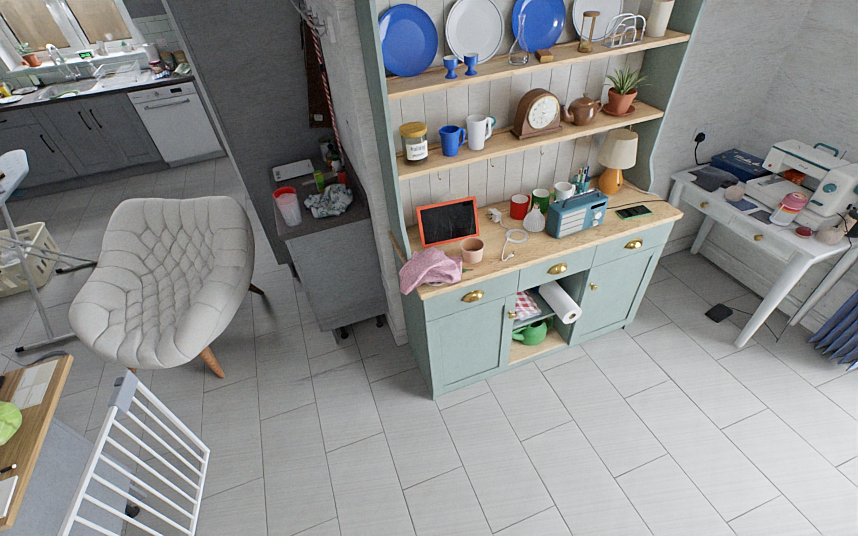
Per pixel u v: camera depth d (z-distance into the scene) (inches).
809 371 84.65
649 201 75.03
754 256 99.43
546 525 67.54
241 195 154.93
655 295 102.96
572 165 78.95
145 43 163.33
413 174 59.24
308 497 73.43
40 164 157.51
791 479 70.12
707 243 110.01
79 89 160.57
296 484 75.25
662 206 73.87
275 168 91.97
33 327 110.64
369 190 69.83
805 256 71.62
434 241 69.00
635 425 78.85
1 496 39.12
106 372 97.51
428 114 62.23
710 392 82.73
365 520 70.04
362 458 78.00
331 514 71.09
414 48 54.38
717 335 92.75
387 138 54.59
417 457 77.40
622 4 60.24
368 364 93.94
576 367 89.34
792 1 74.13
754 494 68.84
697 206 89.57
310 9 69.82
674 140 86.40
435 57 57.18
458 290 64.86
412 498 72.09
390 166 58.05
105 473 66.63
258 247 129.91
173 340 81.65
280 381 92.18
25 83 158.48
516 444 77.87
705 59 75.61
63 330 108.98
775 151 76.99
